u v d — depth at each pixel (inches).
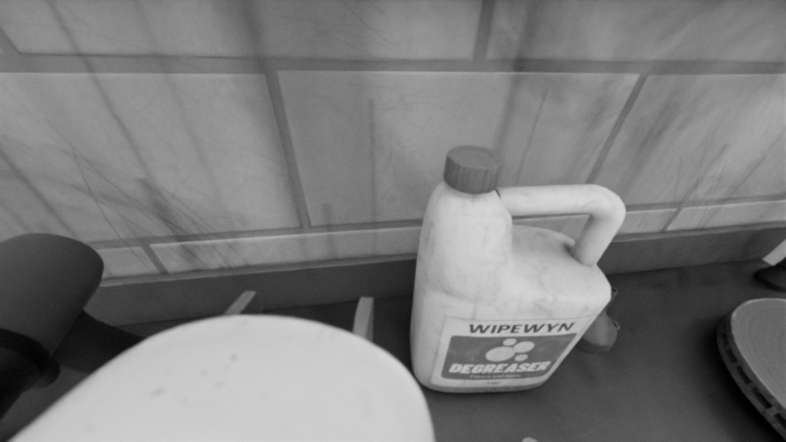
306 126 11.49
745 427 12.66
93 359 9.25
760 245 20.52
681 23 11.22
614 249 18.26
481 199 8.30
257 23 9.26
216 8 8.88
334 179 13.12
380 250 16.35
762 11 11.39
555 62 11.46
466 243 8.35
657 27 11.18
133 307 15.17
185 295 15.19
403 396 2.02
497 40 10.63
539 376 12.65
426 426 2.04
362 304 3.28
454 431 12.27
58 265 7.83
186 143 11.22
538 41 10.85
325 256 16.00
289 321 2.23
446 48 10.52
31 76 9.26
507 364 11.66
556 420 12.70
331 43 9.89
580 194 8.86
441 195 8.76
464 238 8.33
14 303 6.68
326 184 13.22
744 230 19.15
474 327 9.92
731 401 13.52
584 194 8.86
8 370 6.14
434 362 11.91
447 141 12.78
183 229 13.57
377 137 12.20
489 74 11.32
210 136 11.20
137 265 14.53
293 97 10.77
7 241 7.74
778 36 12.12
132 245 13.80
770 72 13.13
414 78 10.98
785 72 13.25
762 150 15.94
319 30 9.62
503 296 9.08
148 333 15.63
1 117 9.81
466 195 8.26
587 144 13.98
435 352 11.44
